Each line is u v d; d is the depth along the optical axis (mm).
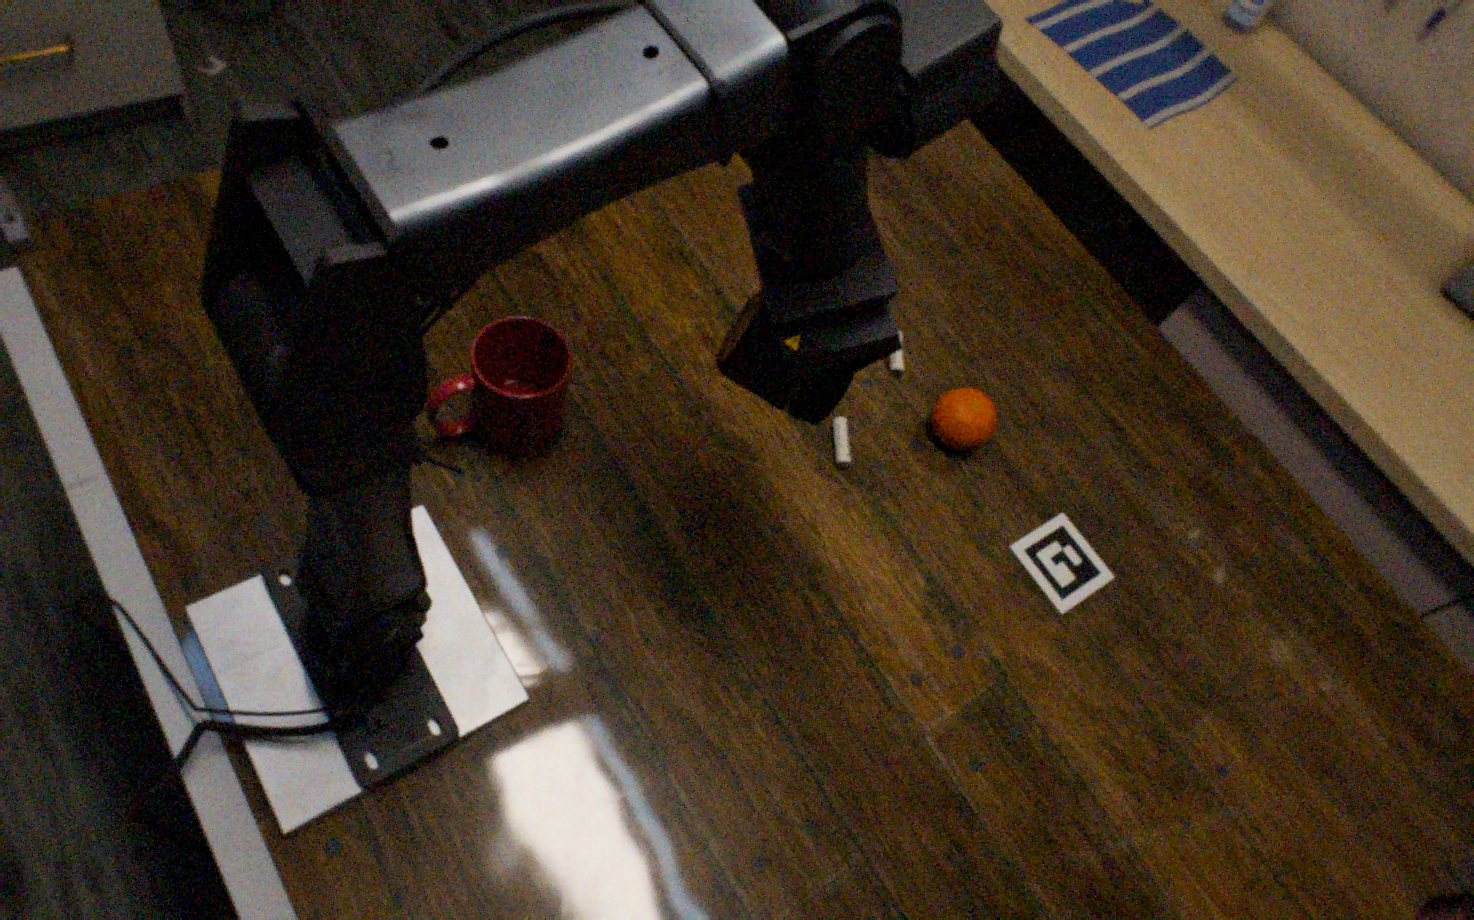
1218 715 864
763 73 370
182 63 2005
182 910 1289
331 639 594
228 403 799
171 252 857
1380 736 891
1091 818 789
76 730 1365
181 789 1358
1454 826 862
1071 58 1235
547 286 932
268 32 2102
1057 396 1009
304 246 337
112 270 836
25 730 1351
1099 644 872
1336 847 825
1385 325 1111
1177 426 1027
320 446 390
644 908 682
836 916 708
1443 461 1020
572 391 879
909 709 800
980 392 925
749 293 984
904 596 852
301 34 2121
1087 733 826
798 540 856
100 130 1877
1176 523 961
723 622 801
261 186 346
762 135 403
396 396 392
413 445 447
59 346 791
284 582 724
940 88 470
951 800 770
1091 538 929
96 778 1341
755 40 368
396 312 348
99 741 1364
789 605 822
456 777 697
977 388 990
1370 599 969
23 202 1761
